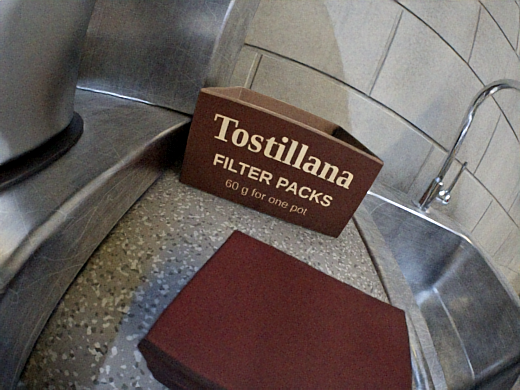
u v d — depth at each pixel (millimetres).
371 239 199
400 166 435
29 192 50
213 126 148
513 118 311
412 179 449
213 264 57
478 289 308
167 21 145
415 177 450
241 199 175
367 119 390
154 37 152
